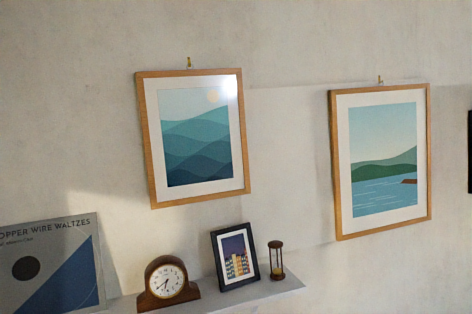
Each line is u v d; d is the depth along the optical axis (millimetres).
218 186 1197
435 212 1551
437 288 1593
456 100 1536
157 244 1162
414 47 1437
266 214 1282
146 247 1151
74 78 1040
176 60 1132
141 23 1088
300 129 1298
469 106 1564
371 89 1355
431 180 1527
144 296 1038
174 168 1142
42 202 1039
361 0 1337
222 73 1159
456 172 1572
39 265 1019
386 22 1382
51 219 1043
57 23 1013
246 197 1251
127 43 1080
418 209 1496
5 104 988
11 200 1013
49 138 1032
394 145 1422
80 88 1048
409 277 1533
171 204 1145
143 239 1145
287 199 1305
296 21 1257
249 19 1200
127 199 1119
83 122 1058
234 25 1184
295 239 1330
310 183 1331
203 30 1152
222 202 1223
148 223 1146
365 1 1343
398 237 1493
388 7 1380
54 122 1032
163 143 1123
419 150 1468
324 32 1297
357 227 1400
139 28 1087
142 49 1096
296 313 1359
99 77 1062
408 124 1436
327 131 1336
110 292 1125
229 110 1184
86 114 1059
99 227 1098
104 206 1098
